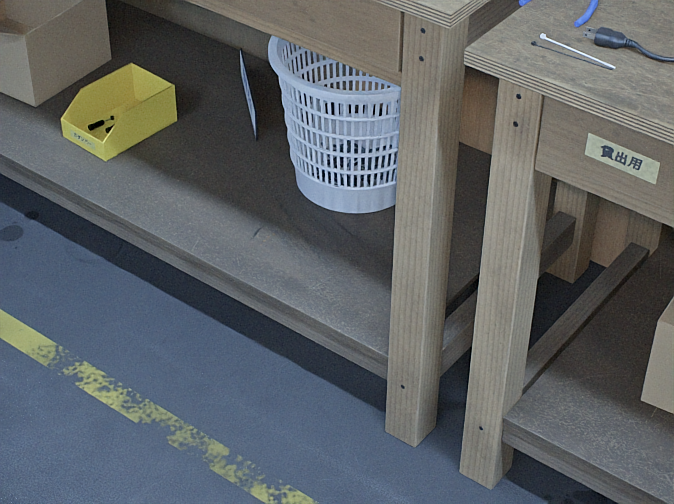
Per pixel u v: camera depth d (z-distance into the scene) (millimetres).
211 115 2524
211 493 2006
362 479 2030
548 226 2284
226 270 2167
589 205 2295
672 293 2130
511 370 1867
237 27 2724
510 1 1779
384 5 1644
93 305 2338
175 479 2027
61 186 2348
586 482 1882
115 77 2501
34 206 2561
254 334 2283
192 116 2521
